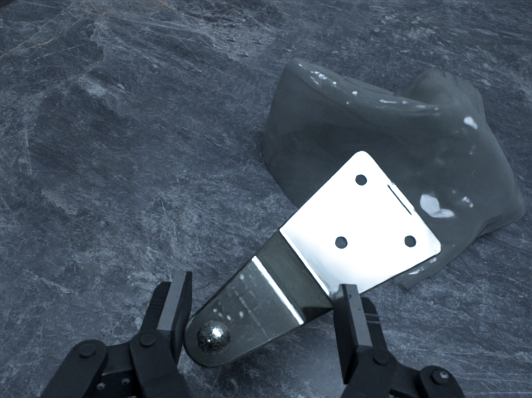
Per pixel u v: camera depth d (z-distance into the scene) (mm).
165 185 335
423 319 289
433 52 478
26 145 346
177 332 163
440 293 302
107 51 426
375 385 141
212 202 330
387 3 532
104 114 374
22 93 380
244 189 340
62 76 398
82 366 139
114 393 149
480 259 322
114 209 318
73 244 298
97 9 467
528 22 537
